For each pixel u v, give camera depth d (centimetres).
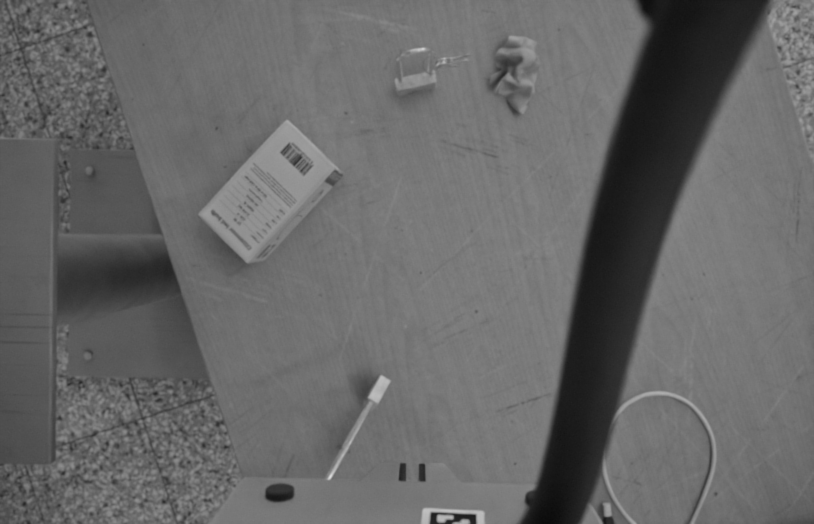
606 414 6.0
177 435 158.4
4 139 70.7
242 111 68.8
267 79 68.7
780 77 67.7
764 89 67.8
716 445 68.4
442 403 68.8
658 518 68.6
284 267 68.9
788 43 154.4
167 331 156.7
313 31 68.5
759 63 67.7
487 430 68.8
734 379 68.2
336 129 68.6
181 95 68.9
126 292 113.2
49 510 159.2
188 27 68.8
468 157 68.4
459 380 68.8
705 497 68.5
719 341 68.2
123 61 69.0
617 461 68.6
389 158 68.6
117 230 156.6
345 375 69.0
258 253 63.0
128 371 157.0
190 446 158.4
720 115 67.9
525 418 68.7
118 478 158.8
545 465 6.7
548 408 68.6
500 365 68.7
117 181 156.4
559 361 68.5
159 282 126.8
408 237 68.7
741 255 68.0
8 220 70.8
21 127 158.0
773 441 68.2
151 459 158.6
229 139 68.9
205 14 68.7
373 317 68.8
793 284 68.0
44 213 70.8
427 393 68.8
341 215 68.8
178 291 141.4
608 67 68.0
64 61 157.6
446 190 68.5
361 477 69.1
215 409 158.1
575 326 5.6
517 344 68.6
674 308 68.2
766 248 68.0
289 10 68.6
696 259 68.1
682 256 68.2
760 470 68.3
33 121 158.0
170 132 69.0
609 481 68.6
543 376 68.6
